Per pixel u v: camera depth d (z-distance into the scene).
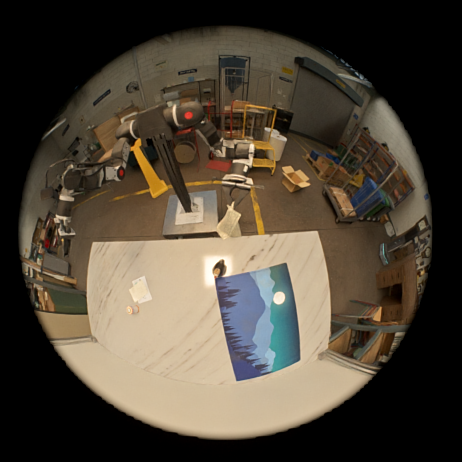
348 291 0.966
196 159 1.989
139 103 1.601
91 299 0.349
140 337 0.325
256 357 0.314
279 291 0.448
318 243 0.539
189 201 0.802
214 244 0.540
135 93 1.143
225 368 0.289
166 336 0.351
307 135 3.055
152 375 0.203
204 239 0.549
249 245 0.538
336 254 1.220
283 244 0.540
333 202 1.399
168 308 0.412
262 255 0.519
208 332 0.376
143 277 0.462
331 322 0.669
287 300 0.428
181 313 0.408
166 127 0.288
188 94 1.765
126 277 0.453
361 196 1.161
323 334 0.319
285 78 1.114
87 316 0.448
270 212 1.479
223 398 0.135
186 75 1.176
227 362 0.306
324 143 3.117
